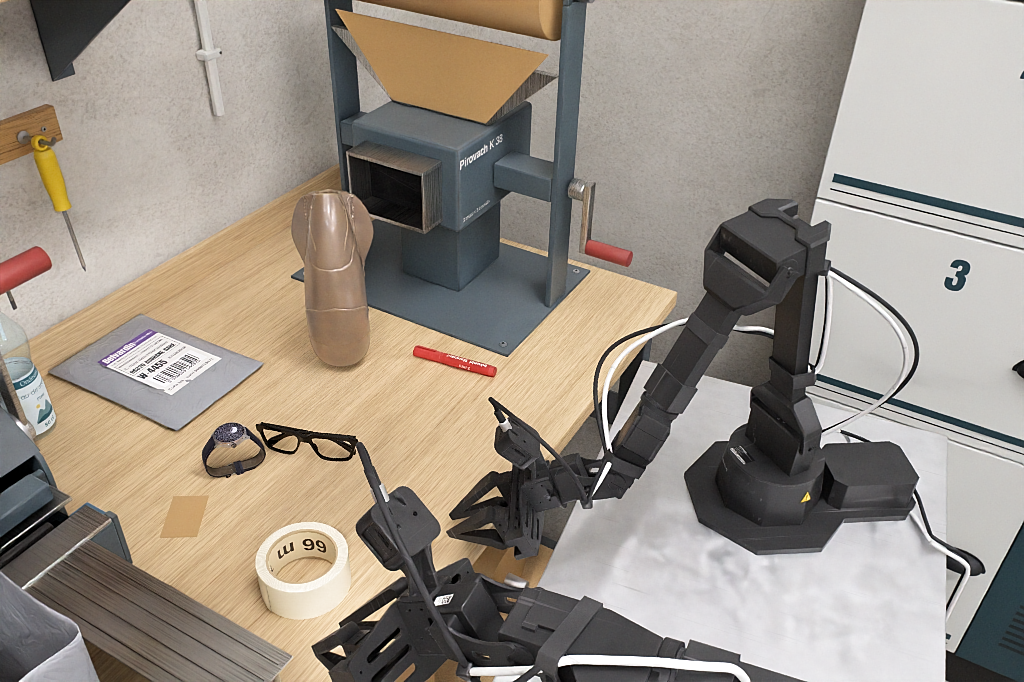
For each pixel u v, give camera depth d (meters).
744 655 1.028
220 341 1.436
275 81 1.619
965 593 1.825
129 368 1.331
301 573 1.072
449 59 1.367
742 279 0.931
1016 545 1.710
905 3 1.338
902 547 1.164
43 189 1.283
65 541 0.993
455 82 1.383
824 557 1.147
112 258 1.428
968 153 1.400
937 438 1.336
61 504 1.037
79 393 1.324
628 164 2.202
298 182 1.762
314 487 1.185
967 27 1.313
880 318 1.613
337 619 1.021
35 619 0.715
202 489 1.177
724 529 1.168
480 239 1.564
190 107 1.468
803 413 1.096
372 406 1.319
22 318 1.320
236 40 1.509
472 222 1.518
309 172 1.782
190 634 0.902
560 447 1.284
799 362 1.057
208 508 1.150
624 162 2.205
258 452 1.235
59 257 1.342
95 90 1.305
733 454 1.175
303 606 1.006
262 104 1.609
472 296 1.549
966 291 1.511
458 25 2.079
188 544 1.102
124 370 1.327
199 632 0.907
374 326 1.480
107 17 1.109
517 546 1.010
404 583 0.740
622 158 2.202
